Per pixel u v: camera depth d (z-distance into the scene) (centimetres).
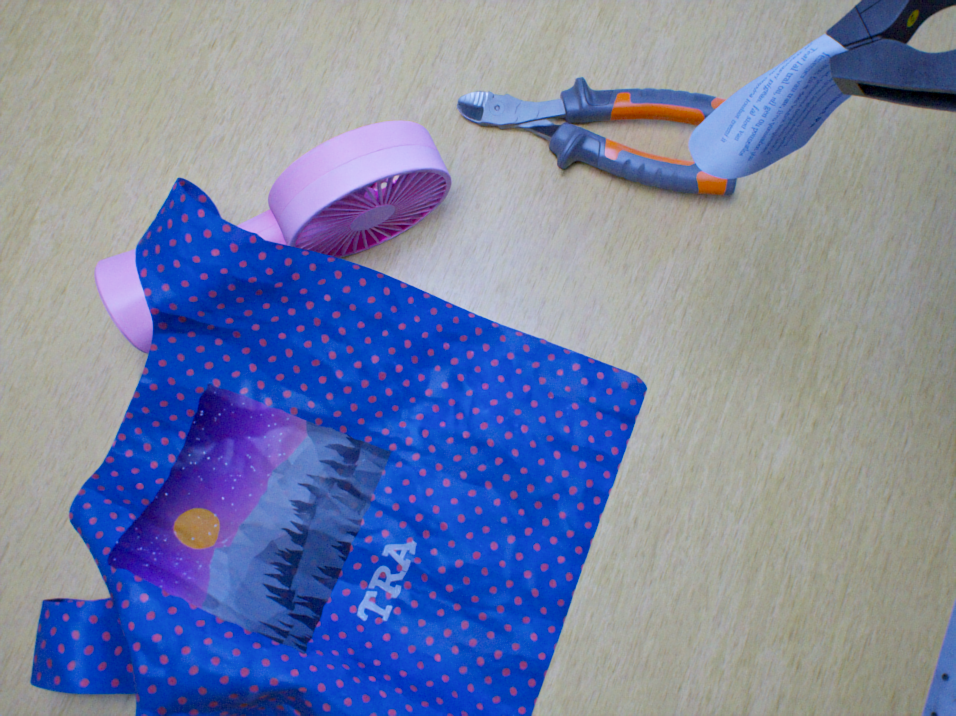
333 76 66.2
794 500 60.6
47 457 60.9
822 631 59.1
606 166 63.1
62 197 64.3
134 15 66.9
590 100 63.5
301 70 66.2
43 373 61.9
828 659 58.8
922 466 61.1
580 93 63.6
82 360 62.1
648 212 64.4
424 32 66.8
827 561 59.9
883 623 59.2
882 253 63.9
